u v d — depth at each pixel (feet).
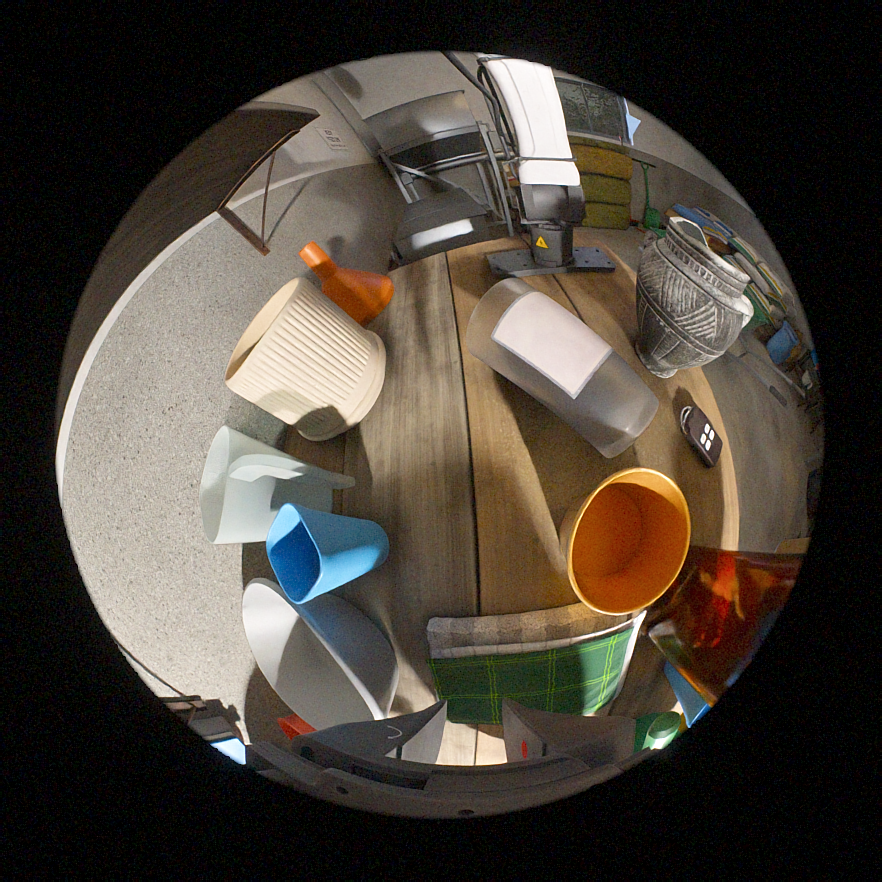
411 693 0.416
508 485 0.584
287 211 0.831
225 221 0.408
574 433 0.558
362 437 0.811
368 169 1.965
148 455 0.305
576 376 0.392
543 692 0.264
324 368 0.584
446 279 0.966
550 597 0.439
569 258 0.678
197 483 0.520
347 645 0.358
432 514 0.629
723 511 0.260
